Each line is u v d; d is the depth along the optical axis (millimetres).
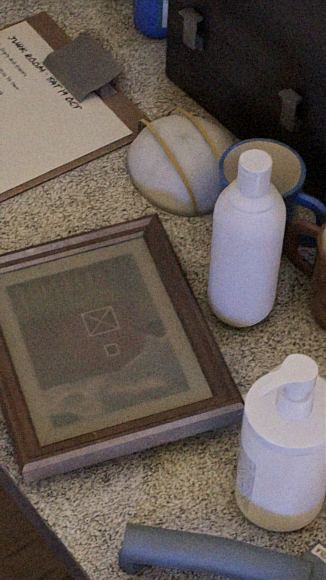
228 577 1144
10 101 1529
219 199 1246
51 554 2025
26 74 1557
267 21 1372
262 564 1132
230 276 1277
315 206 1331
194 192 1422
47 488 1227
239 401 1235
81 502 1219
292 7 1358
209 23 1437
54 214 1431
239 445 1259
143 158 1442
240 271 1268
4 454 1248
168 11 1493
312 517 1201
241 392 1296
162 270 1345
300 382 1079
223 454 1253
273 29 1368
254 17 1382
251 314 1315
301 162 1350
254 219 1225
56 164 1470
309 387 1087
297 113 1389
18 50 1582
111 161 1481
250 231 1229
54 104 1528
